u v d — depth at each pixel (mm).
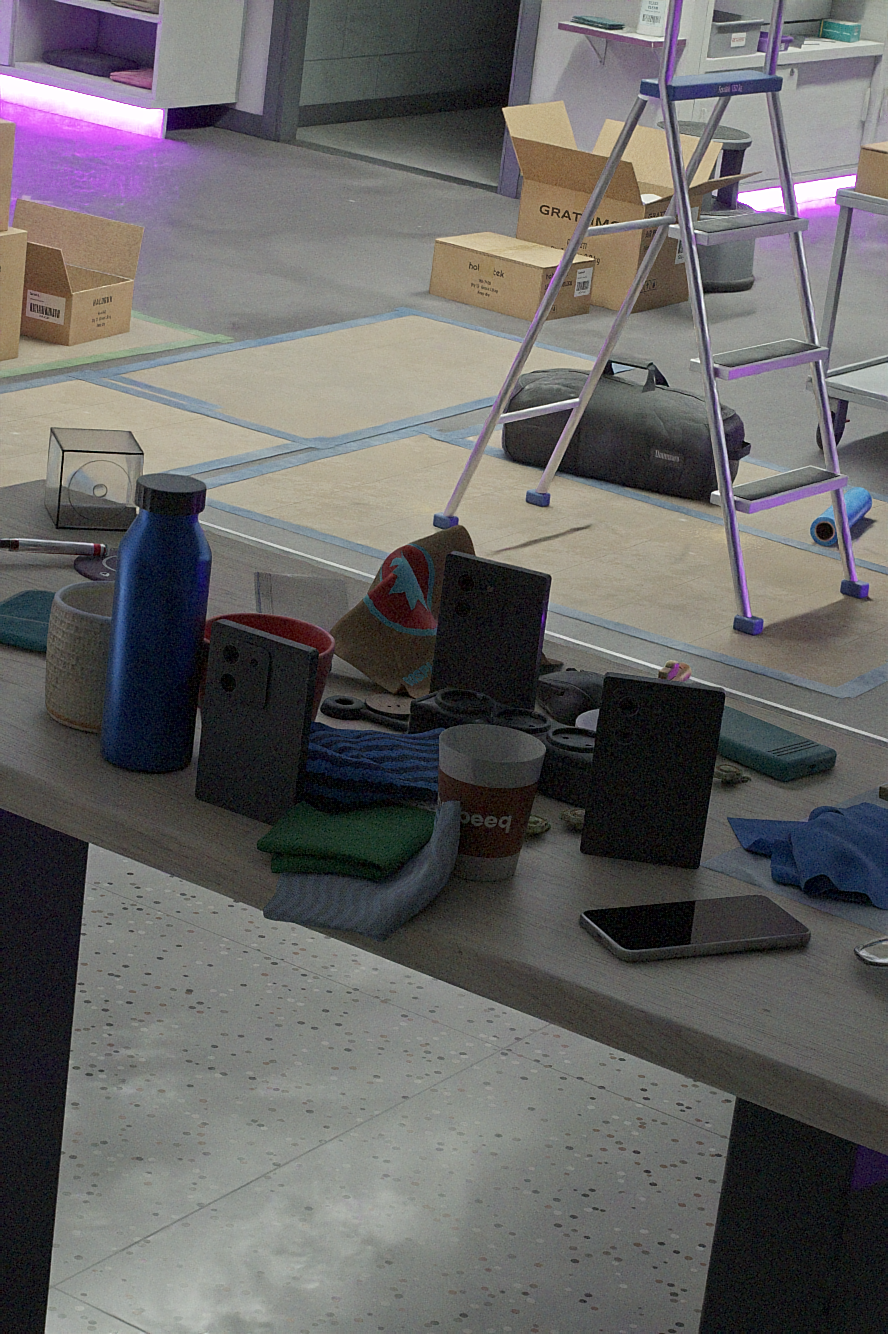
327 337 8149
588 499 6974
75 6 11023
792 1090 2065
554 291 6364
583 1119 4121
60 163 9996
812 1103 2058
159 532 2374
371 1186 3882
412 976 4481
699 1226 3884
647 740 2341
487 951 2185
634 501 7003
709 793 2351
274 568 2958
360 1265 3698
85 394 7320
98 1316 3523
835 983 2201
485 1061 4250
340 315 8417
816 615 6352
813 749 2603
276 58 10763
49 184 9651
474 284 8709
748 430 7746
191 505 2373
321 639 2486
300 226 9492
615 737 2342
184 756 2435
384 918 2201
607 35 9817
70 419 7097
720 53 10088
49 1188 3037
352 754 2391
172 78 10581
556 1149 4032
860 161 7433
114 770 2422
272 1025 4277
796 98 10614
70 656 2476
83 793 2370
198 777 2381
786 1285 2340
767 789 2552
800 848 2360
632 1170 4003
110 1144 3905
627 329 8670
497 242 8818
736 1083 2088
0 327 7486
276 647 2317
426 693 2655
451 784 2278
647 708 2333
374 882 2249
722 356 6232
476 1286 3683
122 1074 4088
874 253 10176
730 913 2270
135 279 8539
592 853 2372
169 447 6972
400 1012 4364
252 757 2349
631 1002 2131
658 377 7140
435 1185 3904
